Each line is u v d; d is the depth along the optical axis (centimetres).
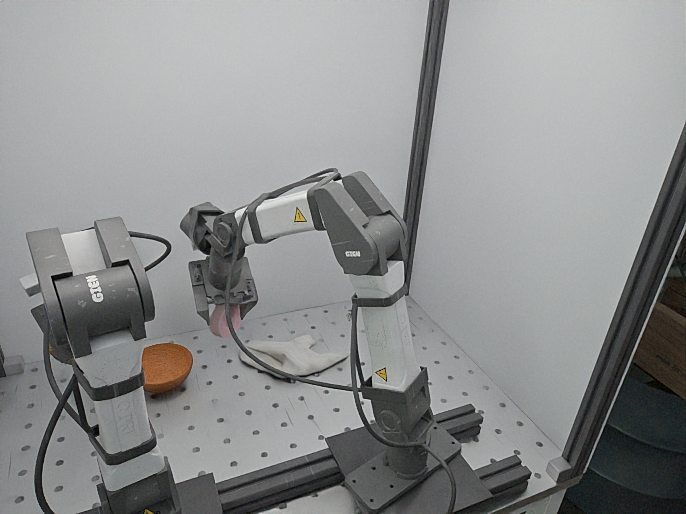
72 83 84.7
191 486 76.0
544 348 92.1
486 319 106.3
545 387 93.3
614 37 71.0
